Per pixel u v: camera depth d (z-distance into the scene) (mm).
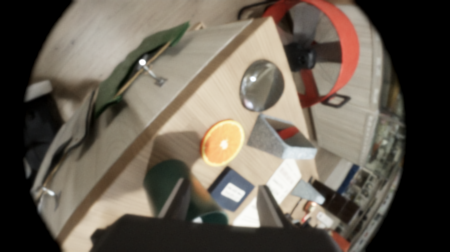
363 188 4849
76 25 702
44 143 672
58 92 774
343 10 928
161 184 177
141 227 65
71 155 372
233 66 211
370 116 1384
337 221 4762
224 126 235
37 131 637
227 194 290
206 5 1002
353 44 749
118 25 808
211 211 146
